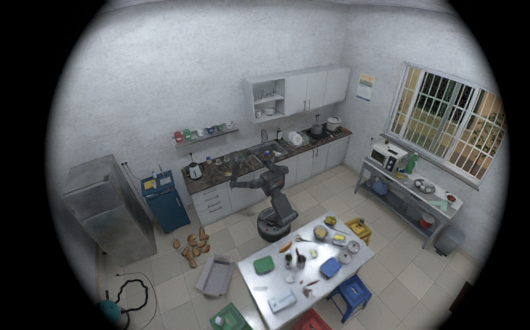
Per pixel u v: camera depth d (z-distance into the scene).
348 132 3.917
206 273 2.487
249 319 2.167
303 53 3.124
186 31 2.159
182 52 2.254
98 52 1.786
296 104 3.190
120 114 2.216
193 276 2.558
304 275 1.916
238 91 2.887
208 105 2.759
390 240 2.967
